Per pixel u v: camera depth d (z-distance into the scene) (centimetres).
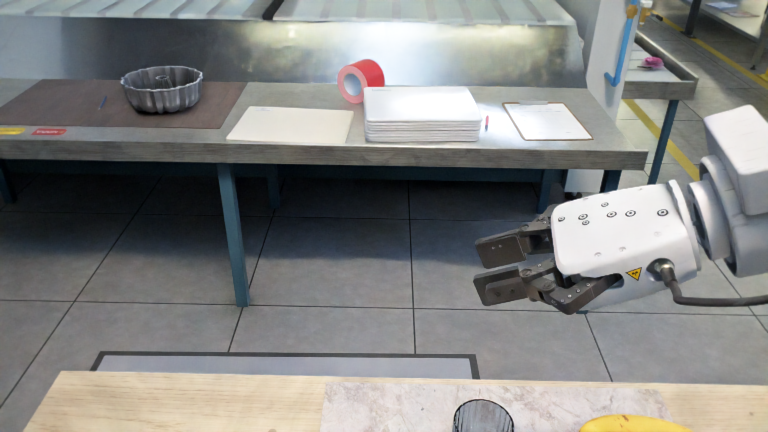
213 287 224.3
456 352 197.2
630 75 266.7
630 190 52.1
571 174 268.5
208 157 178.6
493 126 198.3
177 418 78.7
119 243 248.0
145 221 262.6
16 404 176.8
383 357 194.4
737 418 79.9
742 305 40.7
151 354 194.2
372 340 201.5
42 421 78.0
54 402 80.7
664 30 550.4
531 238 55.4
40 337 200.6
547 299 48.5
